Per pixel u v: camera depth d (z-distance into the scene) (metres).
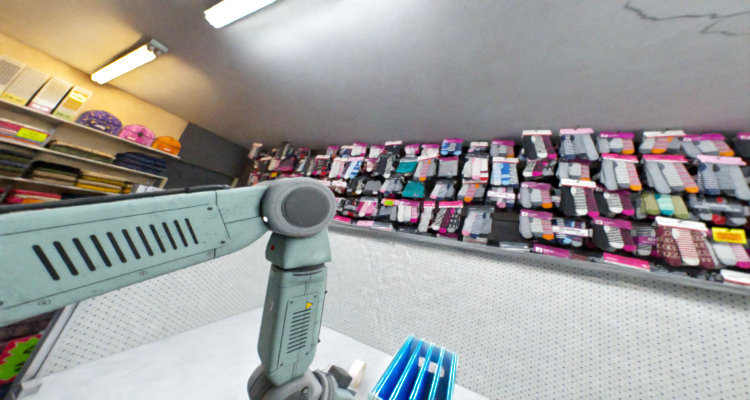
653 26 0.860
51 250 0.124
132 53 1.528
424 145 2.165
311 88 1.631
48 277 0.123
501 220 1.778
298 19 1.087
